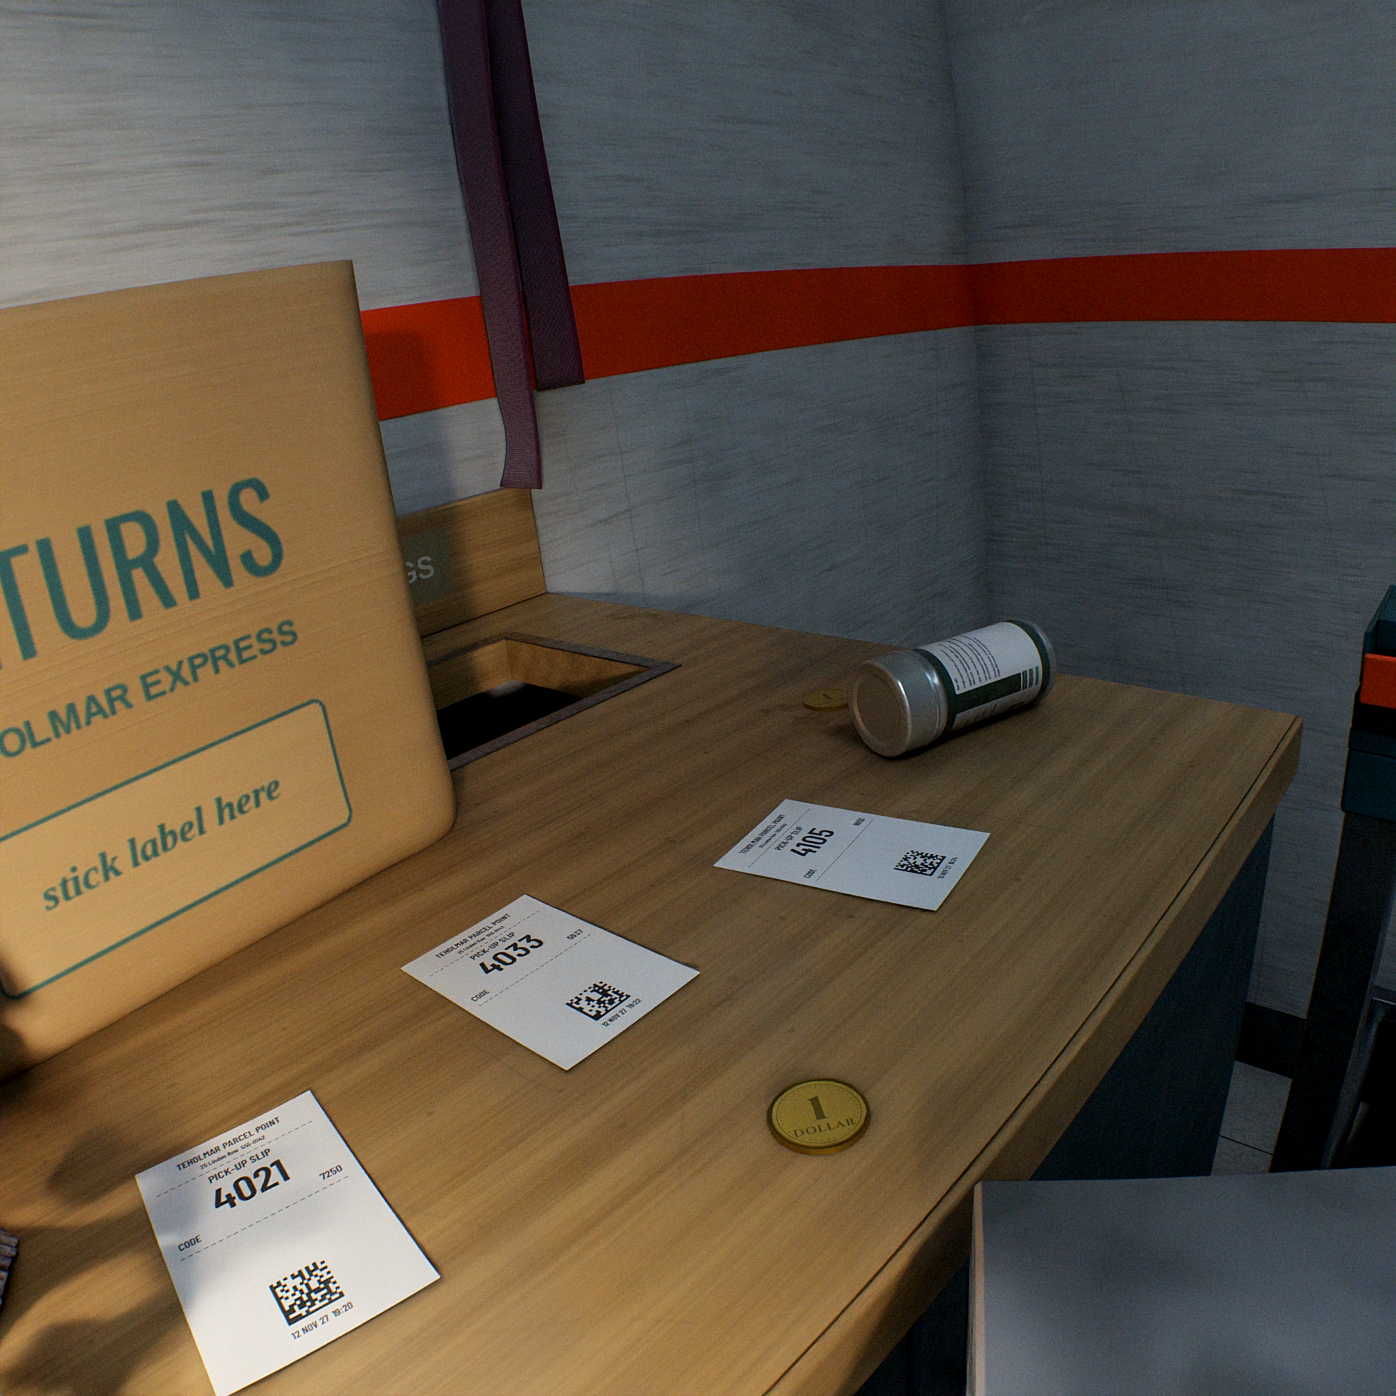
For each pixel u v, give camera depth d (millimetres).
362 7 614
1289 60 887
